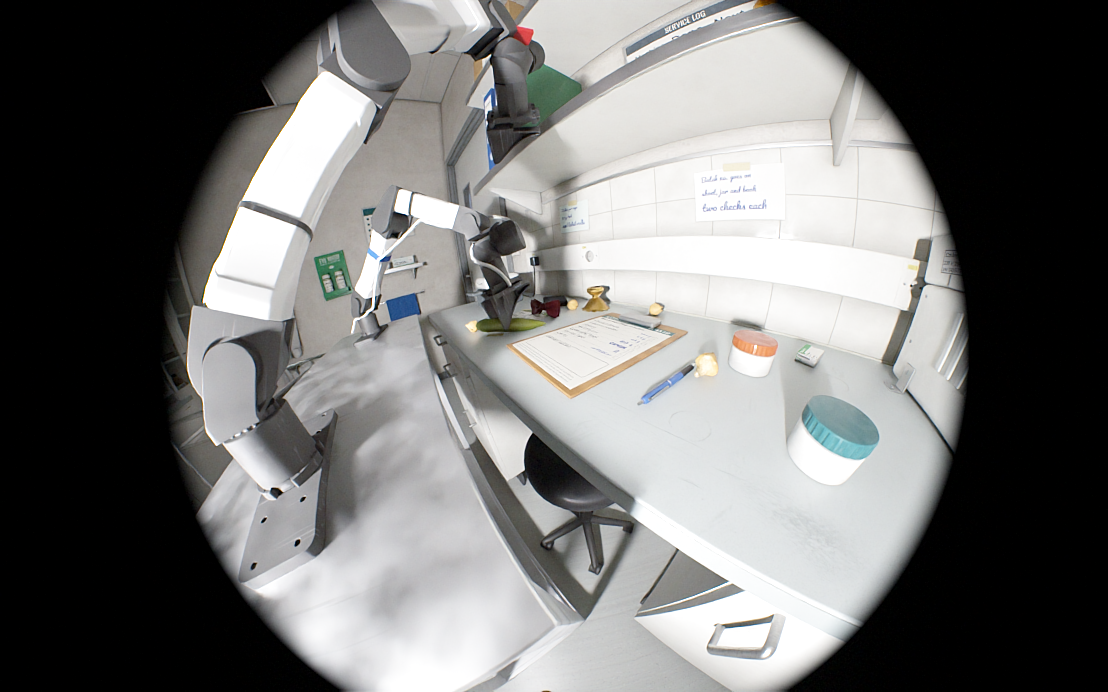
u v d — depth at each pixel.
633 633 0.375
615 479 0.147
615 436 0.189
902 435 0.077
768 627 0.069
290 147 0.054
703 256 0.406
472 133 1.061
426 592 0.058
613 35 0.267
